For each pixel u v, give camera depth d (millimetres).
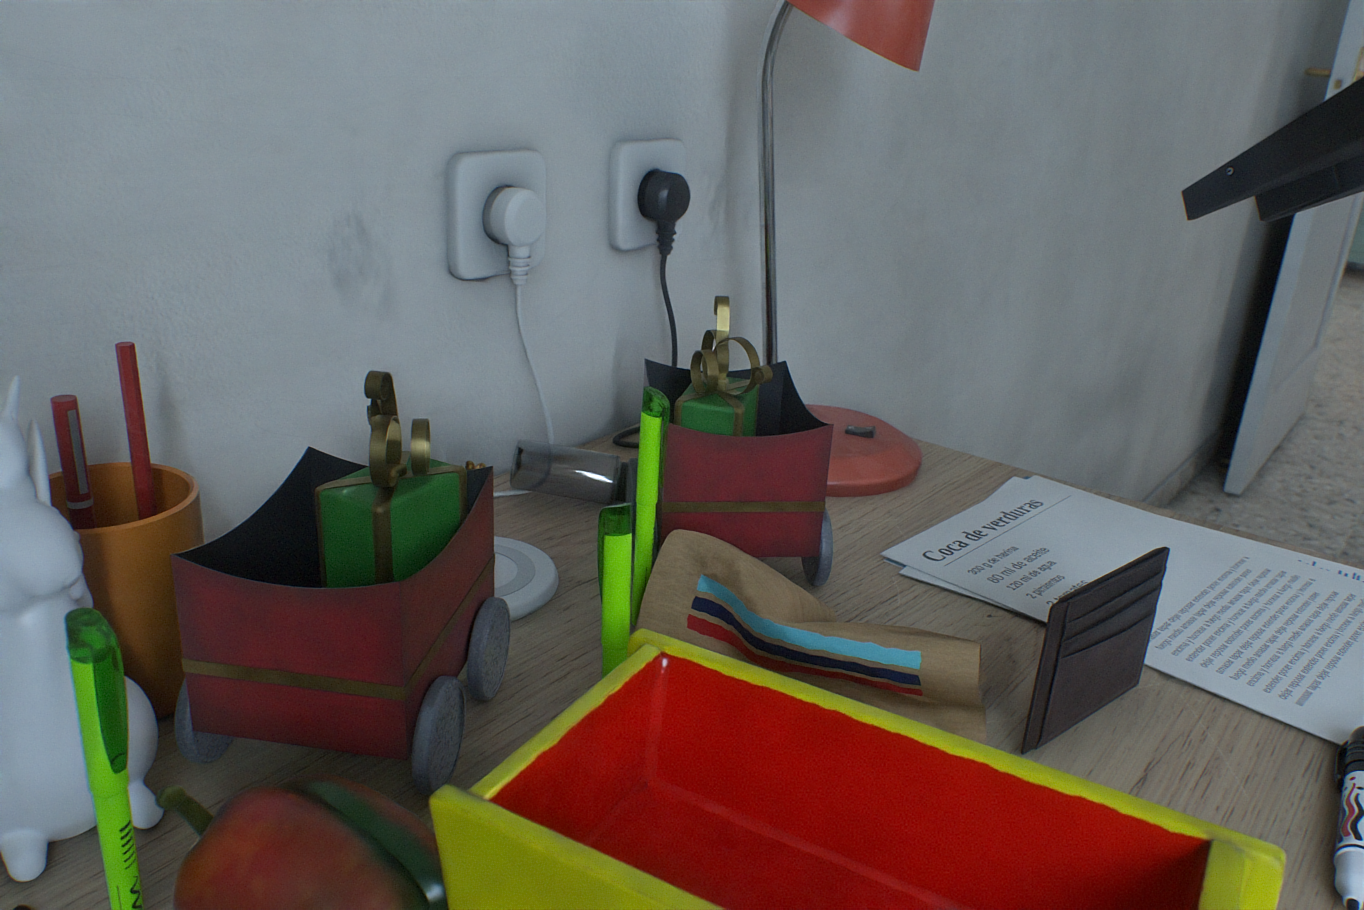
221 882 342
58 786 419
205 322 613
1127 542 755
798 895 369
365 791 380
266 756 498
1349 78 2467
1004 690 581
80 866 430
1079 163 1645
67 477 480
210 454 638
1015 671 599
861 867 382
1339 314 4921
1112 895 342
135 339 584
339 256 670
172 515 493
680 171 889
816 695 381
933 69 1204
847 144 1104
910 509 793
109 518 545
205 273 605
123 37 539
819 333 1163
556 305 833
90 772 353
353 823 366
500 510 753
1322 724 563
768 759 393
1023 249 1560
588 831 388
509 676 568
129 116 551
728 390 643
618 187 839
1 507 396
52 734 415
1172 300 2308
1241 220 2622
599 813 392
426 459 512
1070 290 1770
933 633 508
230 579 434
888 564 710
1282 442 3270
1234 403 3209
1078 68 1538
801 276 1103
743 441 615
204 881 343
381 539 474
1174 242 2195
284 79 611
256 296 633
